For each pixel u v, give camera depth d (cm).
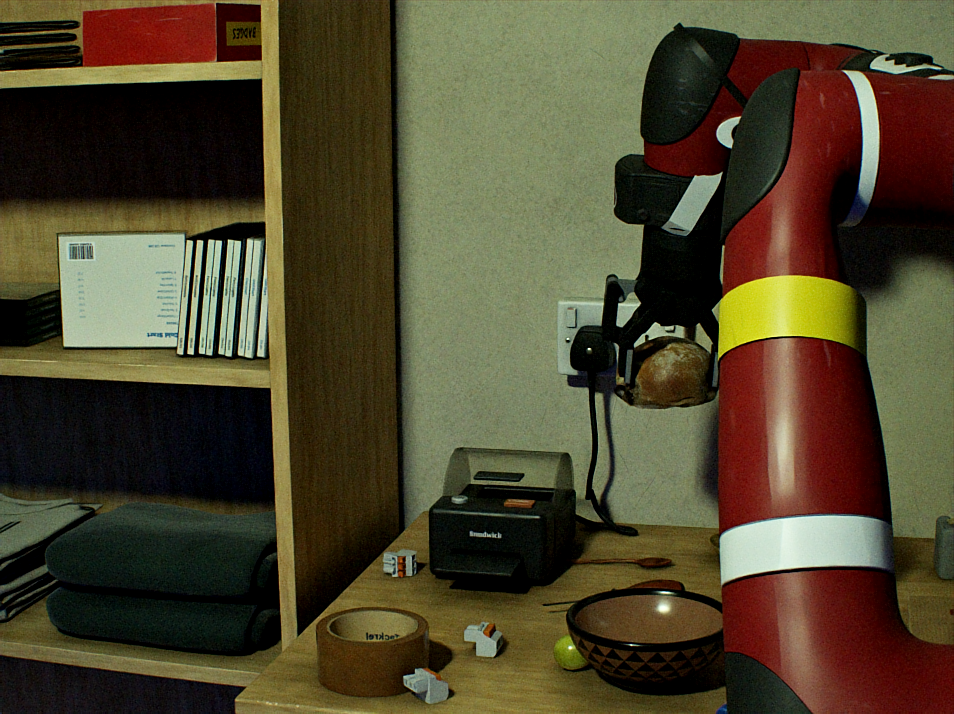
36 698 211.7
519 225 184.5
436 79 183.6
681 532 181.6
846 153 97.7
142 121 191.0
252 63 149.2
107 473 201.6
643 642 140.4
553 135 181.4
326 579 167.5
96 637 171.3
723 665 141.4
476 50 181.7
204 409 196.2
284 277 152.4
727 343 97.1
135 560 165.7
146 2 187.9
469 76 182.5
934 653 89.3
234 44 160.5
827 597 88.6
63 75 154.5
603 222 181.9
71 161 194.5
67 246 164.8
